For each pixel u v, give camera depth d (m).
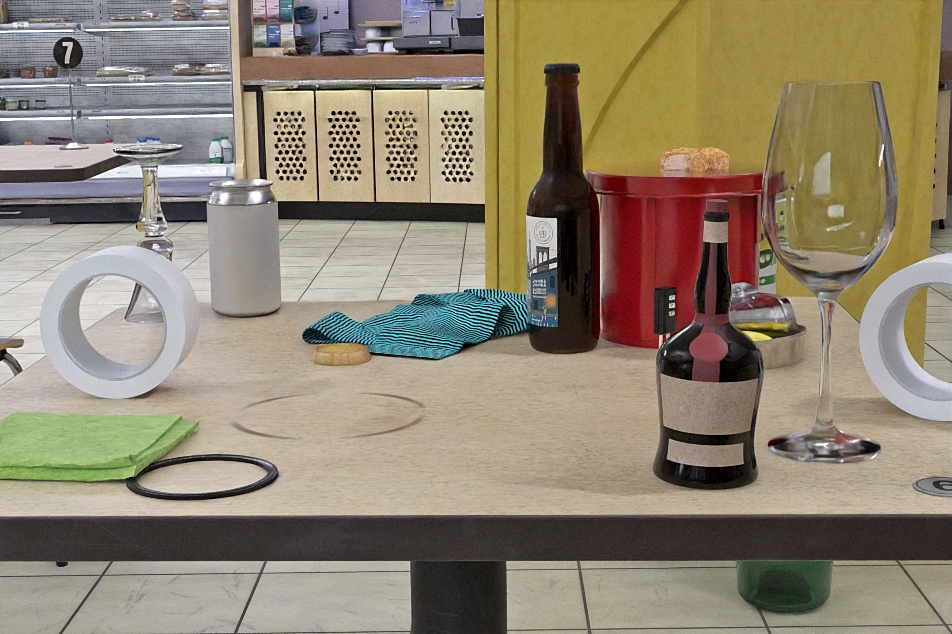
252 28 8.441
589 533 0.861
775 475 0.930
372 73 8.083
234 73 8.236
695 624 2.670
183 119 9.042
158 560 0.876
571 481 0.925
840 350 1.279
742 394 0.892
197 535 0.872
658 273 1.288
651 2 2.871
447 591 1.201
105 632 2.681
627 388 1.159
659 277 1.288
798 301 1.506
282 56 8.299
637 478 0.928
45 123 9.055
